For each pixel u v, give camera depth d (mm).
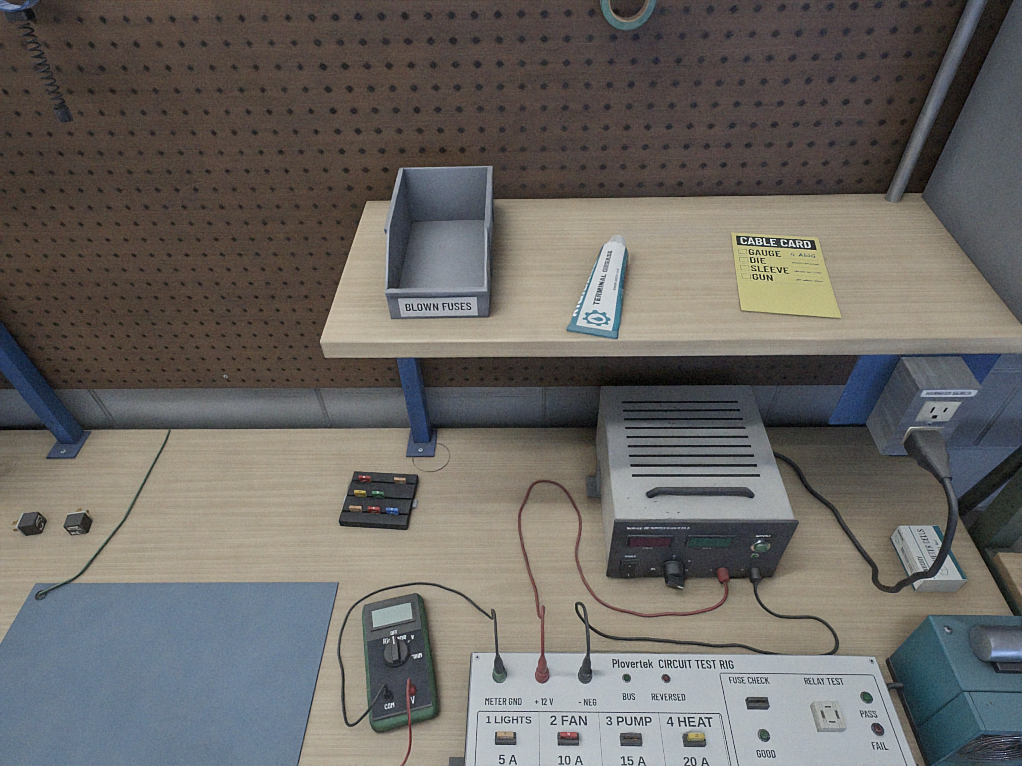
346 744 843
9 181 871
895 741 792
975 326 673
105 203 891
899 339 666
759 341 670
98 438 1215
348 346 683
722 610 957
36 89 786
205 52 753
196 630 951
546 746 795
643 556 943
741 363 1083
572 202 862
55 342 1072
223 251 943
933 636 793
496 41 739
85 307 1020
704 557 942
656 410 1024
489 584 993
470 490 1114
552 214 842
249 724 860
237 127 814
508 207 857
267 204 888
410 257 775
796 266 751
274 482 1135
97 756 839
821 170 843
